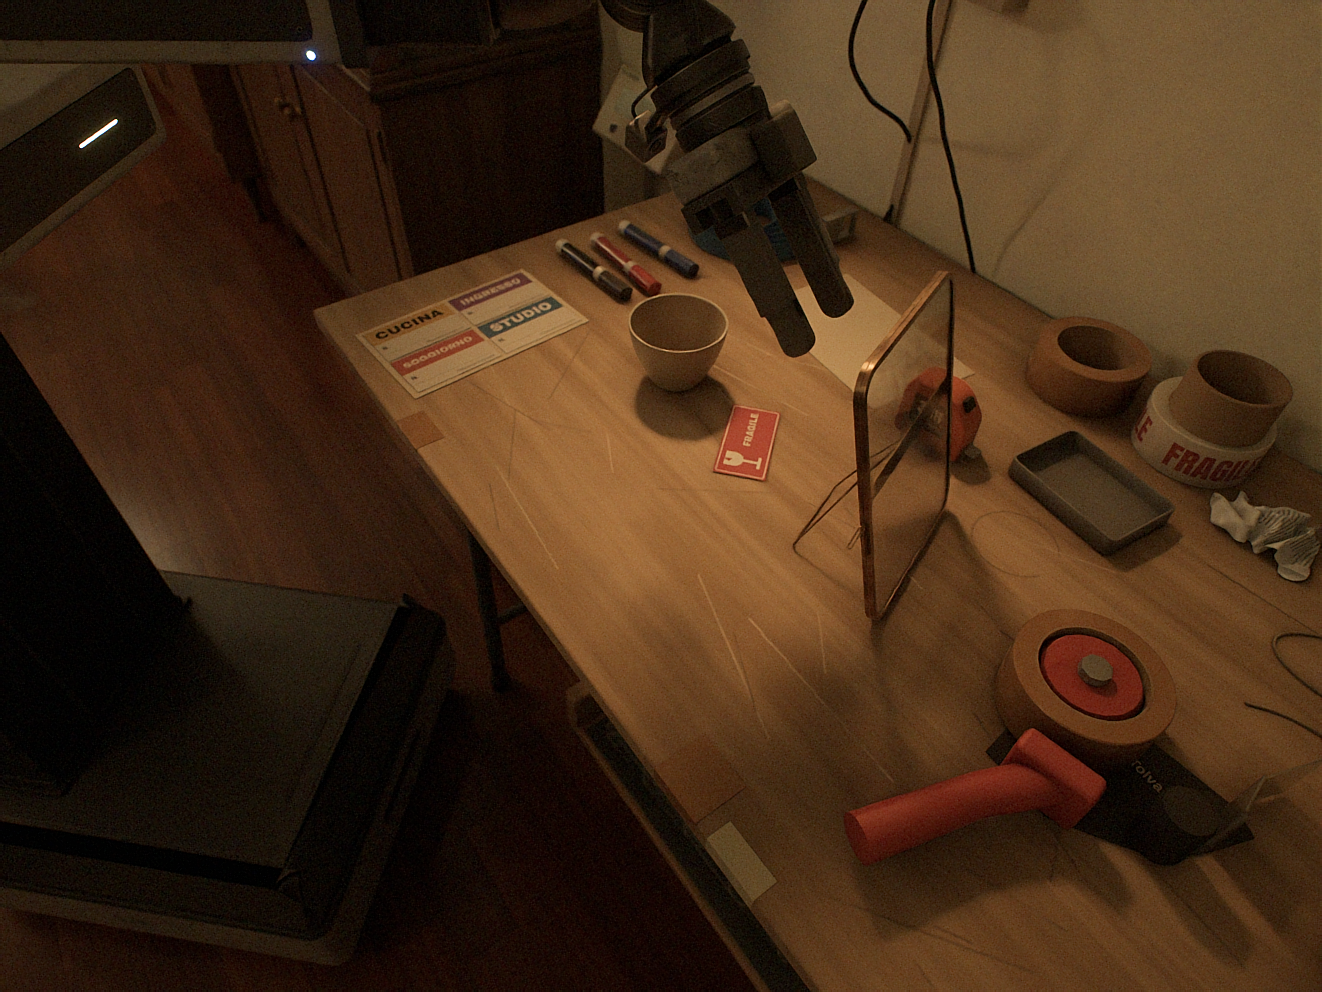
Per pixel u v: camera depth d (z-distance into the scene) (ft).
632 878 4.172
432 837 4.287
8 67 2.236
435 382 2.867
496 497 2.519
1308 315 2.576
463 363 2.941
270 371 6.797
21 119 2.076
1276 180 2.498
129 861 3.319
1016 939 1.714
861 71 3.557
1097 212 2.979
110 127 2.347
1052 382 2.824
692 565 2.358
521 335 3.060
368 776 3.763
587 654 2.152
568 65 4.965
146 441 6.211
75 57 1.707
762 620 2.237
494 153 5.027
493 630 4.378
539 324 3.108
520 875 4.170
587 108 5.215
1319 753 2.011
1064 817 1.832
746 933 3.839
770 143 1.789
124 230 8.219
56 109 2.171
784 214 2.023
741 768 1.952
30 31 1.665
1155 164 2.755
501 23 1.769
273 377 6.746
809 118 3.906
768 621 2.235
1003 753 1.985
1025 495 2.575
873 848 1.706
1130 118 2.759
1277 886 1.798
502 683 4.818
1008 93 3.066
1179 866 1.822
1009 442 2.737
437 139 4.765
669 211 3.717
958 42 3.143
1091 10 2.720
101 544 3.573
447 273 3.339
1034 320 3.211
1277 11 2.330
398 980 3.843
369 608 4.166
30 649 3.262
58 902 3.605
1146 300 2.967
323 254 7.133
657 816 4.199
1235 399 2.419
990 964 1.682
